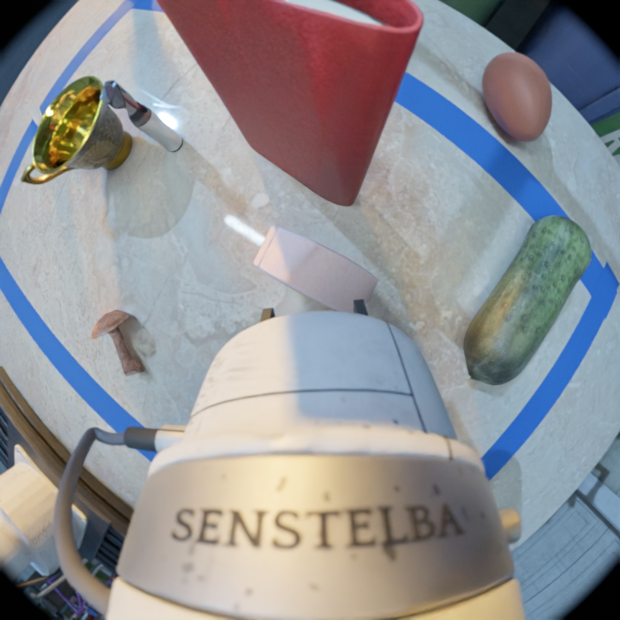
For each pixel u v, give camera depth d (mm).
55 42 177
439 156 178
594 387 188
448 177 180
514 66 114
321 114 80
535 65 107
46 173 132
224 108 184
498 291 163
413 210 185
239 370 67
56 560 148
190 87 183
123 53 179
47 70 184
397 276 192
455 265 188
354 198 170
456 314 192
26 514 142
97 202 201
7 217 211
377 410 51
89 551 212
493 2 168
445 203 183
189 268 202
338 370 60
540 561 683
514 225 180
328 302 131
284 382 58
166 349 211
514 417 198
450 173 179
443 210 184
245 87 91
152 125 147
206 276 202
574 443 197
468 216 183
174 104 186
